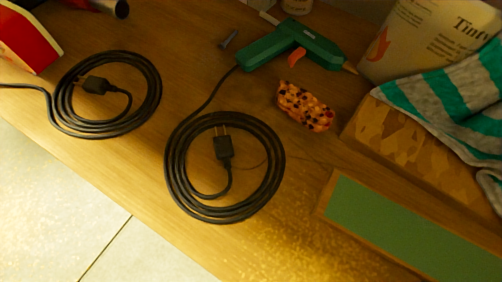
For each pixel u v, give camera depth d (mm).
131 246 528
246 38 458
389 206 311
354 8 542
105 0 416
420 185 336
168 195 323
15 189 571
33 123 362
